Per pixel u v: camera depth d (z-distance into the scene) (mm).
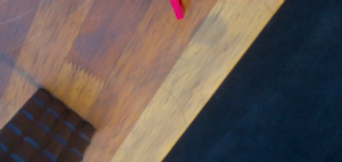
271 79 1109
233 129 1205
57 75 359
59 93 366
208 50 305
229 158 1247
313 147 1145
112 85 344
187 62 314
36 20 344
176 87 325
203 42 304
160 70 324
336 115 1089
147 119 346
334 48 1026
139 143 358
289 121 1138
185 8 298
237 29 291
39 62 360
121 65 334
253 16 284
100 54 337
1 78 382
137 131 354
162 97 333
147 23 312
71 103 366
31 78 370
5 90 386
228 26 293
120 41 326
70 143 335
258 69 1111
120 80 340
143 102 341
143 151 360
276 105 1133
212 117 1213
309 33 1032
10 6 348
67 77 357
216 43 301
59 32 341
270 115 1150
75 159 319
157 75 327
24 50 361
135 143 360
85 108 363
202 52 307
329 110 1090
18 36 357
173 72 321
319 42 1032
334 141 1118
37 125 329
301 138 1146
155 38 315
